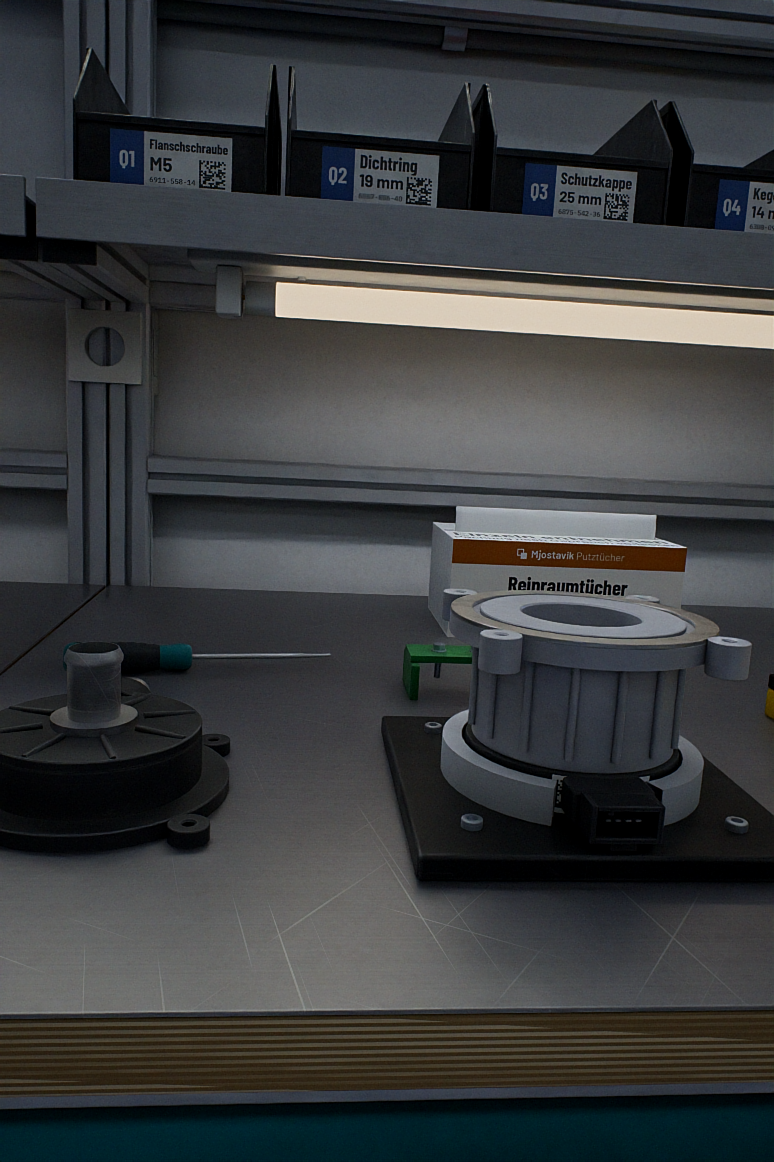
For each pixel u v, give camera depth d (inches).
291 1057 11.28
